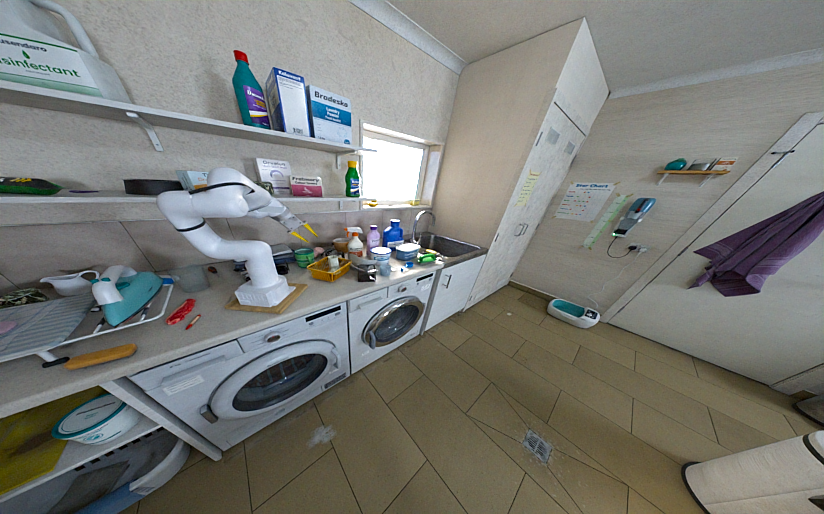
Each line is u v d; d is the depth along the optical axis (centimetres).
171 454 68.3
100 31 54.5
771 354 128.8
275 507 71.1
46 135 56.9
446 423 99.8
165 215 45.2
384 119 114.4
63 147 59.4
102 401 56.6
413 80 113.7
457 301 164.0
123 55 58.1
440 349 144.4
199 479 76.3
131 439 57.0
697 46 98.1
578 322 175.4
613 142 152.6
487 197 139.7
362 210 134.8
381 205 153.8
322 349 83.4
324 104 80.0
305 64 82.8
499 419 103.1
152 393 54.0
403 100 115.8
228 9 65.2
